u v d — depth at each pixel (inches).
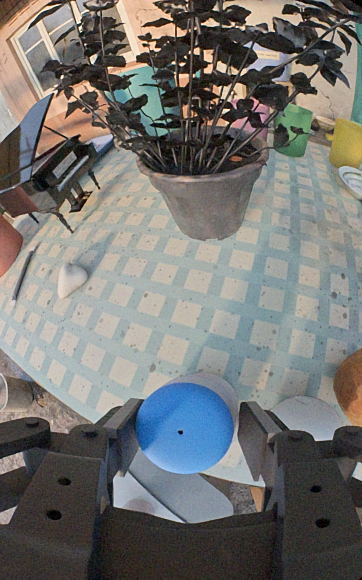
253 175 5.89
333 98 26.48
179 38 3.16
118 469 2.08
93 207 12.45
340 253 7.66
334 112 30.16
